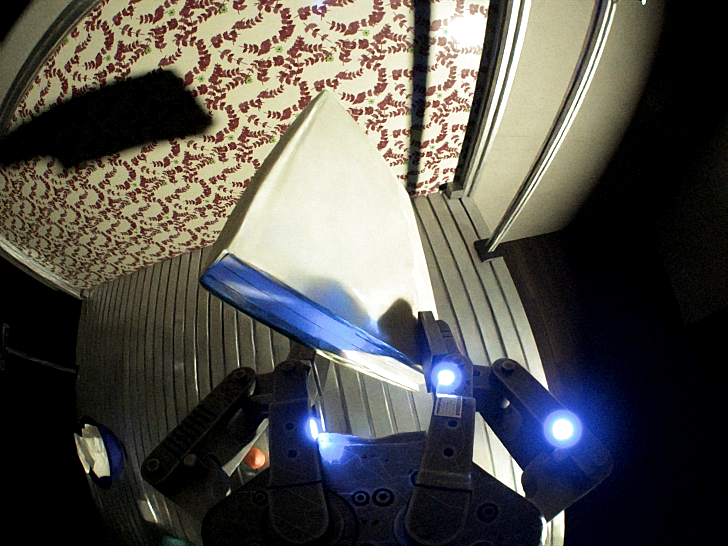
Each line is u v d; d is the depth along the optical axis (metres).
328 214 0.096
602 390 1.001
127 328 0.581
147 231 0.540
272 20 0.230
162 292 0.626
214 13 0.185
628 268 1.316
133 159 0.346
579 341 1.170
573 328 1.212
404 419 0.454
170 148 0.369
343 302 0.080
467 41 0.299
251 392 0.078
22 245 0.285
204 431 0.056
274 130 0.421
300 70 0.324
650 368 0.949
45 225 0.314
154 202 0.468
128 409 0.464
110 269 0.613
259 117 0.386
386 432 0.445
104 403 0.464
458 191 0.647
